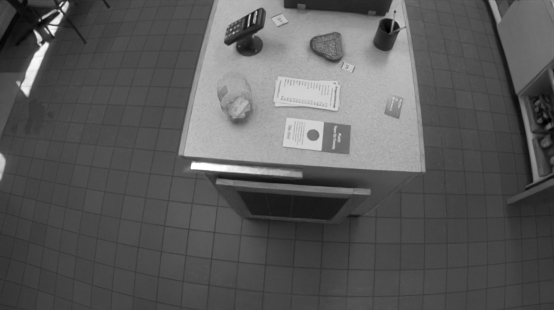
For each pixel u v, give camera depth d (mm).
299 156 1045
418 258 1768
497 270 1715
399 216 1862
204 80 1146
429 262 1757
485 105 2142
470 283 1696
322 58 1181
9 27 2424
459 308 1642
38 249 1733
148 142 2026
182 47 2298
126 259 1751
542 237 1776
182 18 2405
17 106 2137
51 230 1788
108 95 2156
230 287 1714
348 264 1765
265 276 1740
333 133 1071
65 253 1738
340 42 1188
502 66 2279
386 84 1144
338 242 1811
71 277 1683
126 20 2419
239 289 1711
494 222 1832
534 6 1761
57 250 1741
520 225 1816
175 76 2206
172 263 1755
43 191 1885
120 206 1869
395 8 1284
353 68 1165
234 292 1704
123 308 1637
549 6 1610
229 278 1733
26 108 2129
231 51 1192
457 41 2350
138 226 1828
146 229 1823
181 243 1799
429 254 1775
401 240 1810
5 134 2043
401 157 1044
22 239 1749
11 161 1960
